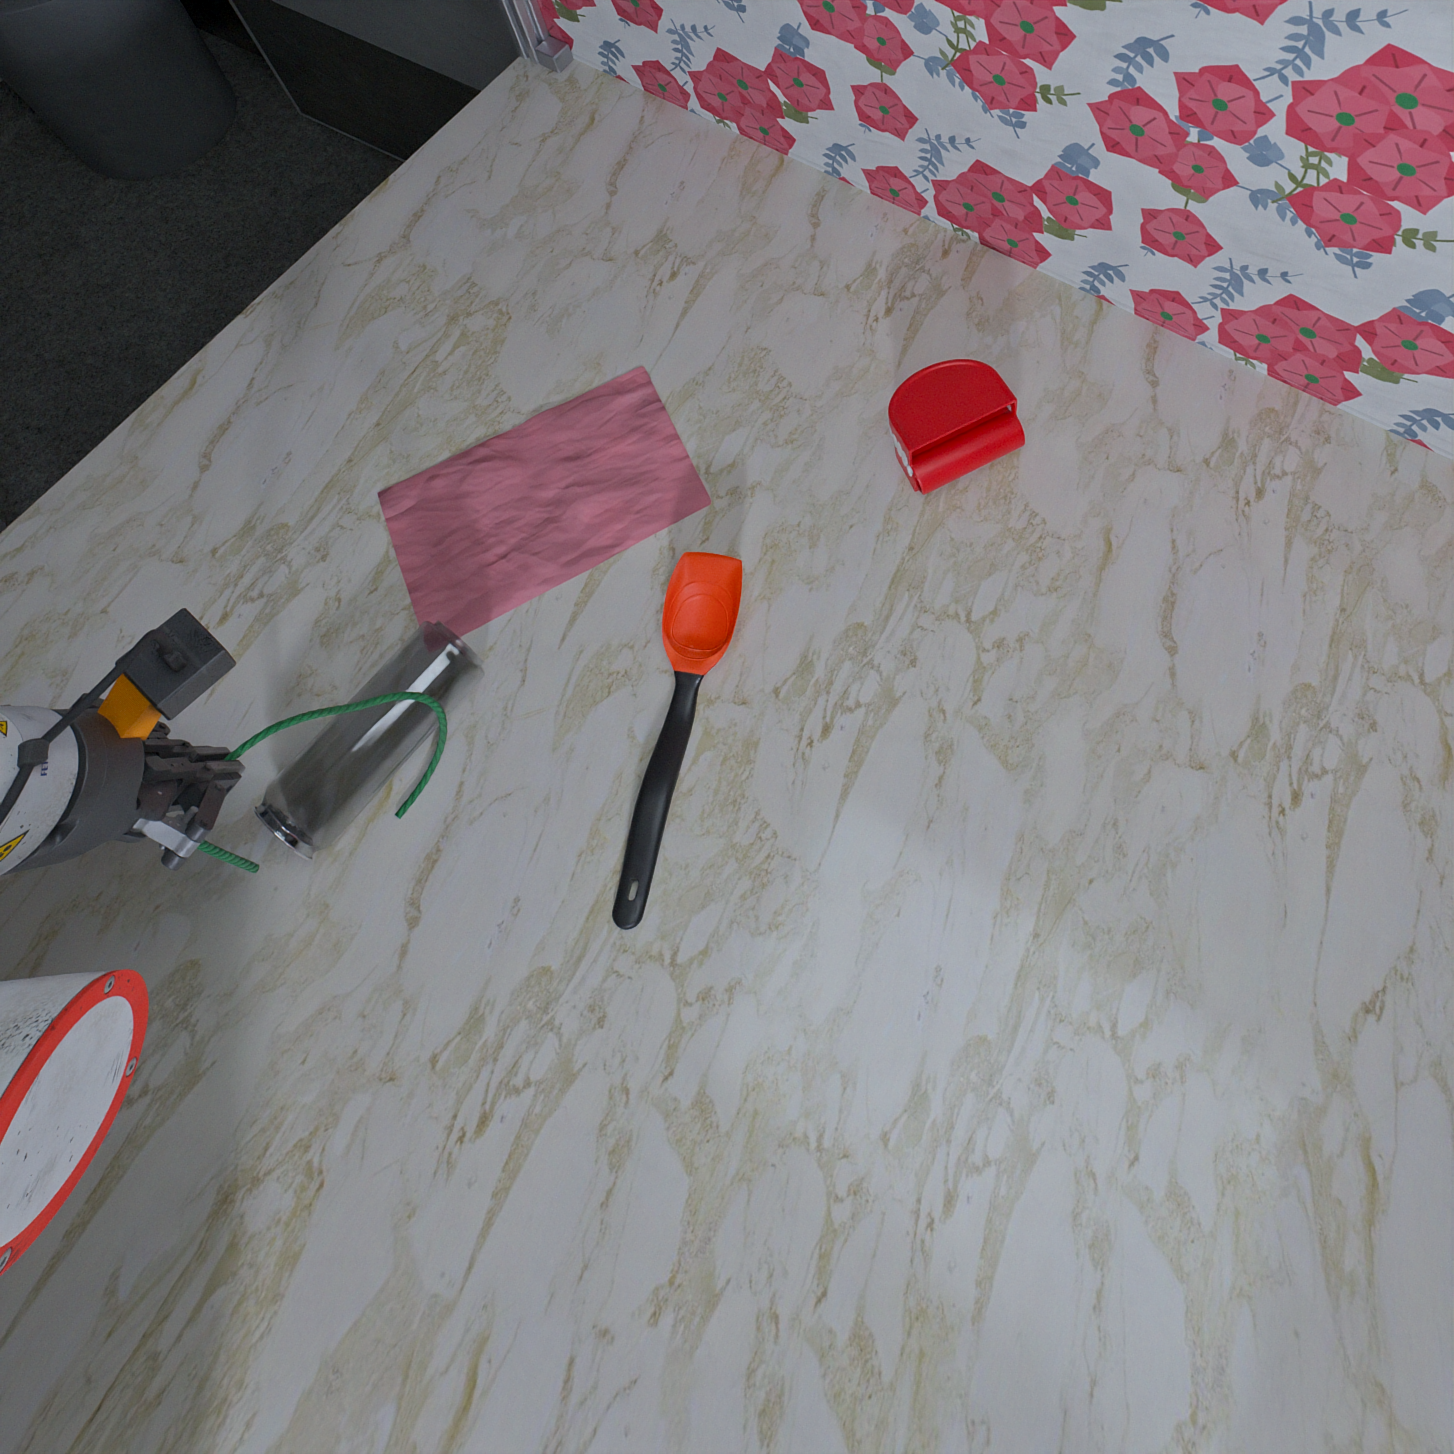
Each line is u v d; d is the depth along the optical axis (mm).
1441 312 1026
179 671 743
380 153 2625
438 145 1427
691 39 1334
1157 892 954
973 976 925
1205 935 936
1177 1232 843
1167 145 1054
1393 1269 836
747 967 933
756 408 1208
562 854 982
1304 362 1168
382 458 1192
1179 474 1154
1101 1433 801
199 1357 845
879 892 959
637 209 1362
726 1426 807
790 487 1158
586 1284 840
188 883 983
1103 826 981
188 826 761
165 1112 906
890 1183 859
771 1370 817
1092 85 1050
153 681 738
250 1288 856
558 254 1328
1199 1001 912
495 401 1224
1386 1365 816
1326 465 1156
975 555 1113
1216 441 1173
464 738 1037
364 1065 910
